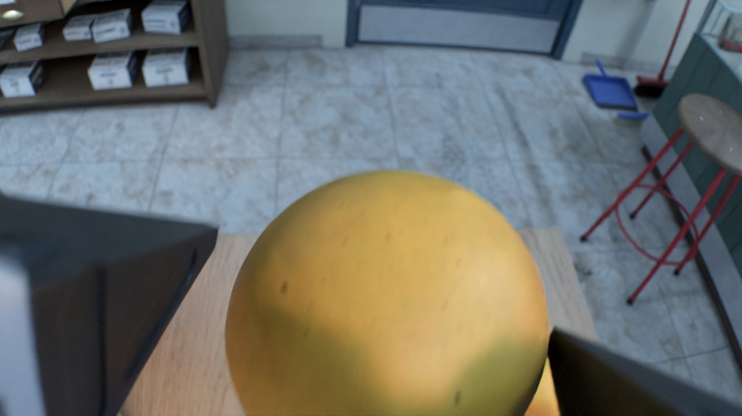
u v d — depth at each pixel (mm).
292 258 84
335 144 1800
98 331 52
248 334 84
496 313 80
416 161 1781
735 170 1021
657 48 2276
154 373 394
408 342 74
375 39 2214
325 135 1826
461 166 1787
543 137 1939
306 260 82
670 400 61
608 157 1908
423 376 74
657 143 1785
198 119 1828
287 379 78
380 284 77
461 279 79
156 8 1611
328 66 2106
